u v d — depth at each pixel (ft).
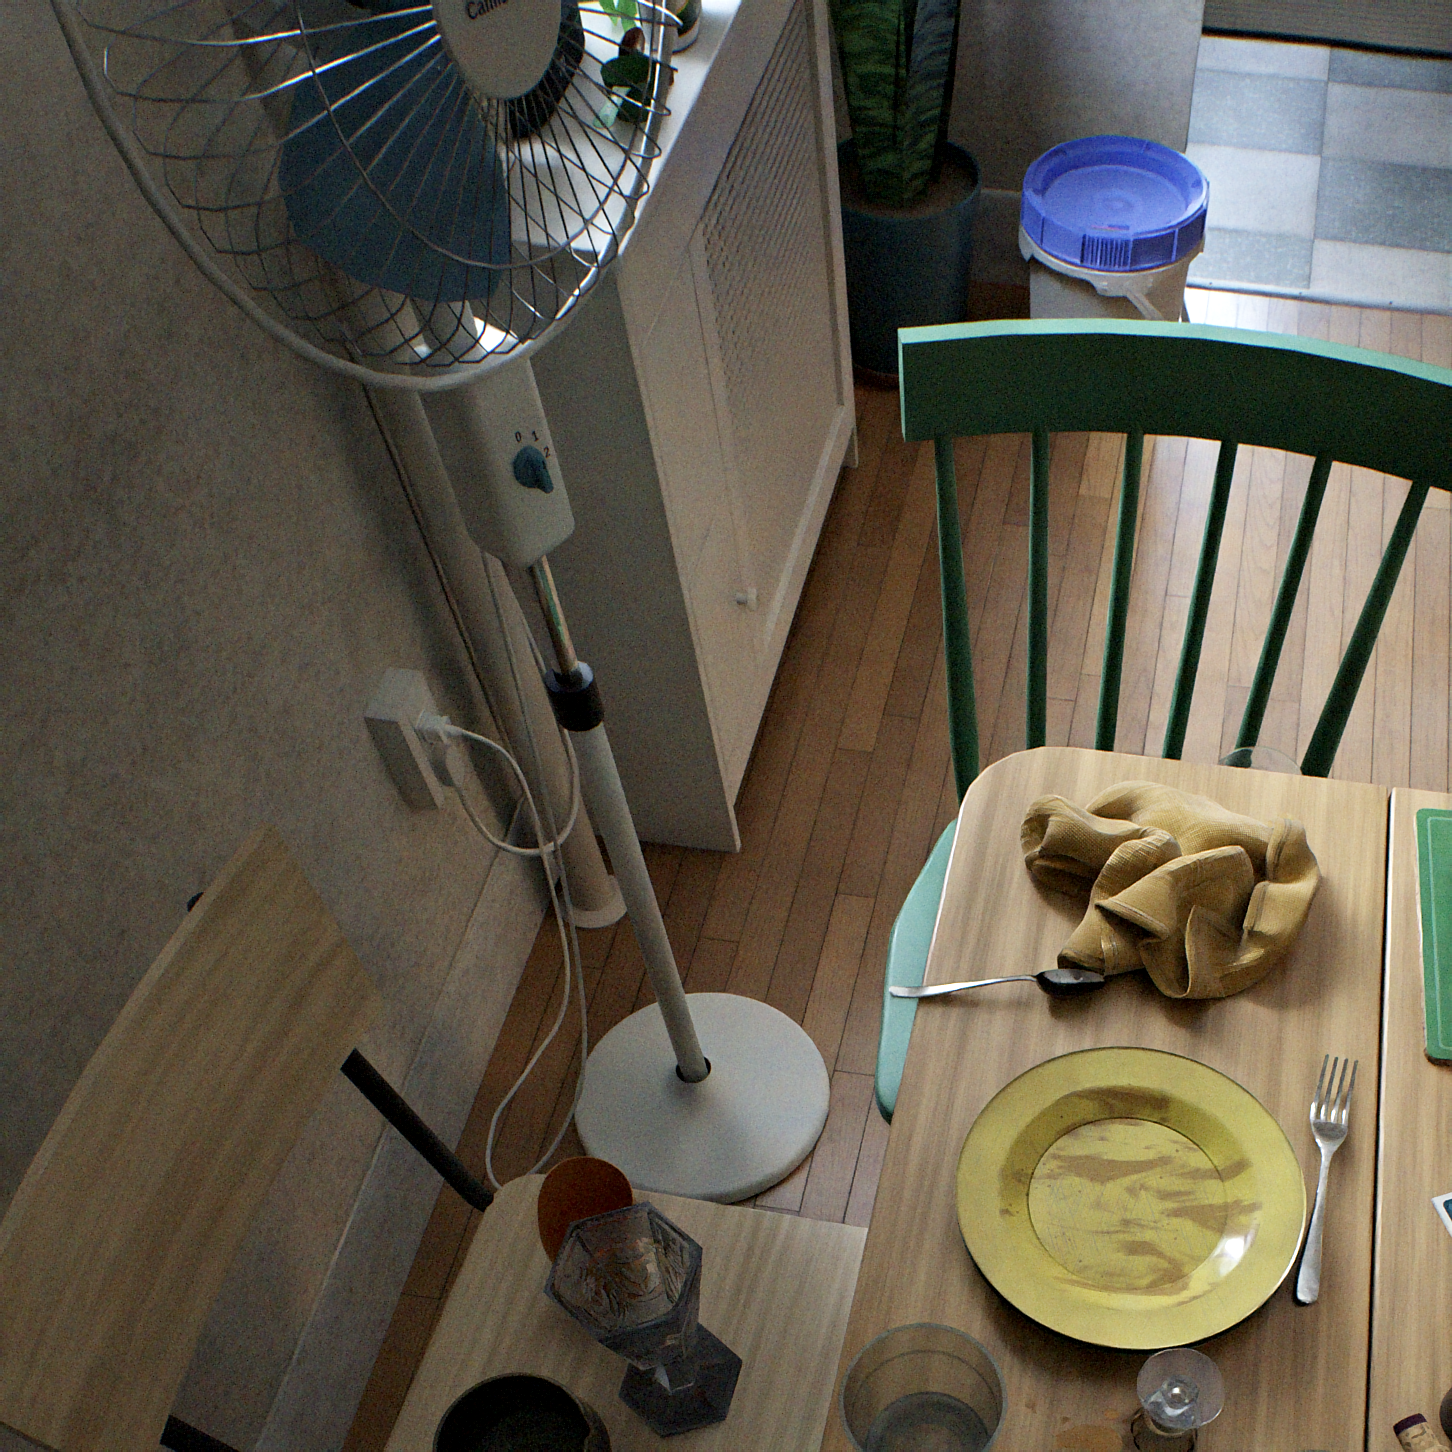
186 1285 2.672
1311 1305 2.486
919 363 3.137
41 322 2.943
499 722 5.289
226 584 3.651
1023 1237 2.464
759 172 5.173
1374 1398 2.411
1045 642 3.746
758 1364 3.458
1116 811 2.891
